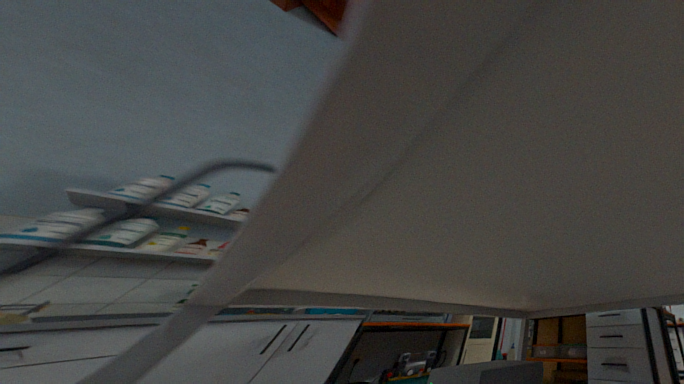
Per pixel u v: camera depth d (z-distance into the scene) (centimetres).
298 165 19.5
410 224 37.8
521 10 10.7
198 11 216.2
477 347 267.3
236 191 193.1
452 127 21.1
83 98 171.1
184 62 200.3
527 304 123.2
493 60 12.4
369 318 190.4
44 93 165.4
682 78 17.6
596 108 19.6
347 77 13.3
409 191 29.7
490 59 12.3
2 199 150.0
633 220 38.2
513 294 96.0
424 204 32.5
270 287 69.6
